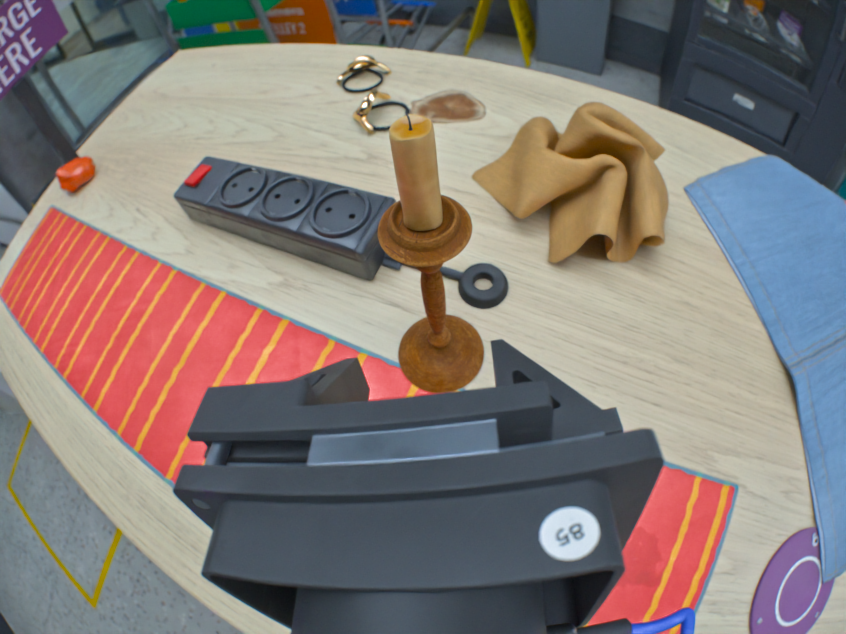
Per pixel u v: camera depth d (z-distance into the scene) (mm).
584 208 311
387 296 333
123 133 522
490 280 327
